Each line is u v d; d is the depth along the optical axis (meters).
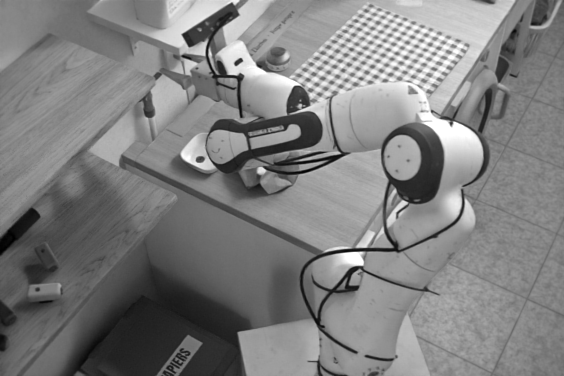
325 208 1.859
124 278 2.245
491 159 3.187
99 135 1.393
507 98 2.687
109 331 2.285
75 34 1.653
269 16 2.353
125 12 1.648
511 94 3.444
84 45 1.693
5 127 1.395
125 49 1.831
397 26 2.307
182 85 1.589
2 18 1.449
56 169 1.326
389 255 1.263
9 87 1.466
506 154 3.204
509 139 3.263
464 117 2.415
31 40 1.542
